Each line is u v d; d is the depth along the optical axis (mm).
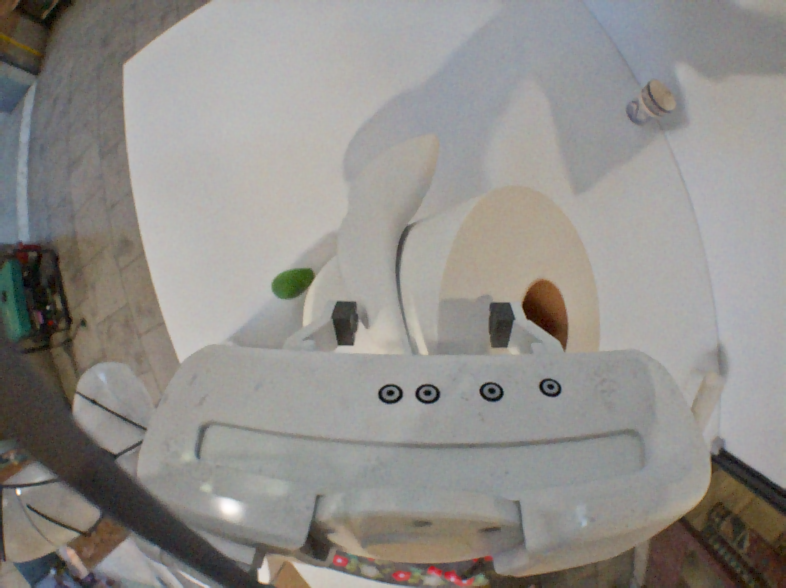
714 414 559
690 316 560
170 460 81
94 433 267
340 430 93
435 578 655
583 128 565
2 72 1118
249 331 658
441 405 98
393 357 118
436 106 594
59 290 1538
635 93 540
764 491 302
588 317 226
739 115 296
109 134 1477
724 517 939
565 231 216
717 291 528
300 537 65
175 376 112
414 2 578
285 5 606
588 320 225
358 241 195
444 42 581
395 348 157
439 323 147
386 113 604
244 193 642
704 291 552
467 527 62
